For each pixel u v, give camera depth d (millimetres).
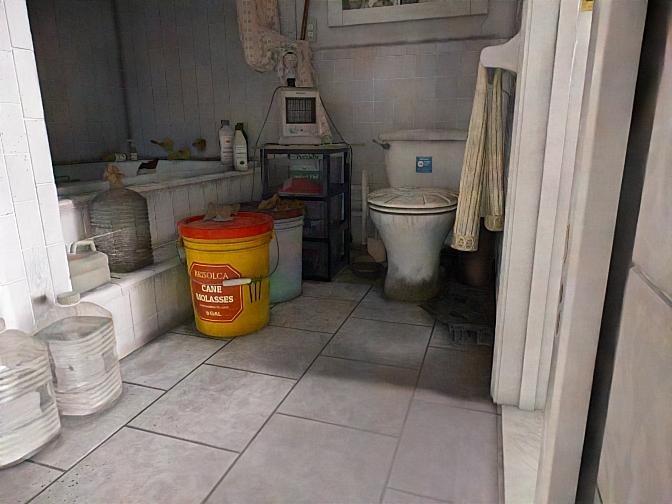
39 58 2368
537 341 1051
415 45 2310
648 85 215
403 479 890
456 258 2445
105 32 2752
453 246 1319
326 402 1148
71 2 2521
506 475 891
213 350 1429
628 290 190
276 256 1777
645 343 166
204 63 2701
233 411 1114
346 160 2069
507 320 1073
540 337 1047
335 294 1915
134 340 1428
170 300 1581
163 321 1553
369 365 1329
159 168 2839
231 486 877
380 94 2421
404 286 1818
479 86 1184
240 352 1415
